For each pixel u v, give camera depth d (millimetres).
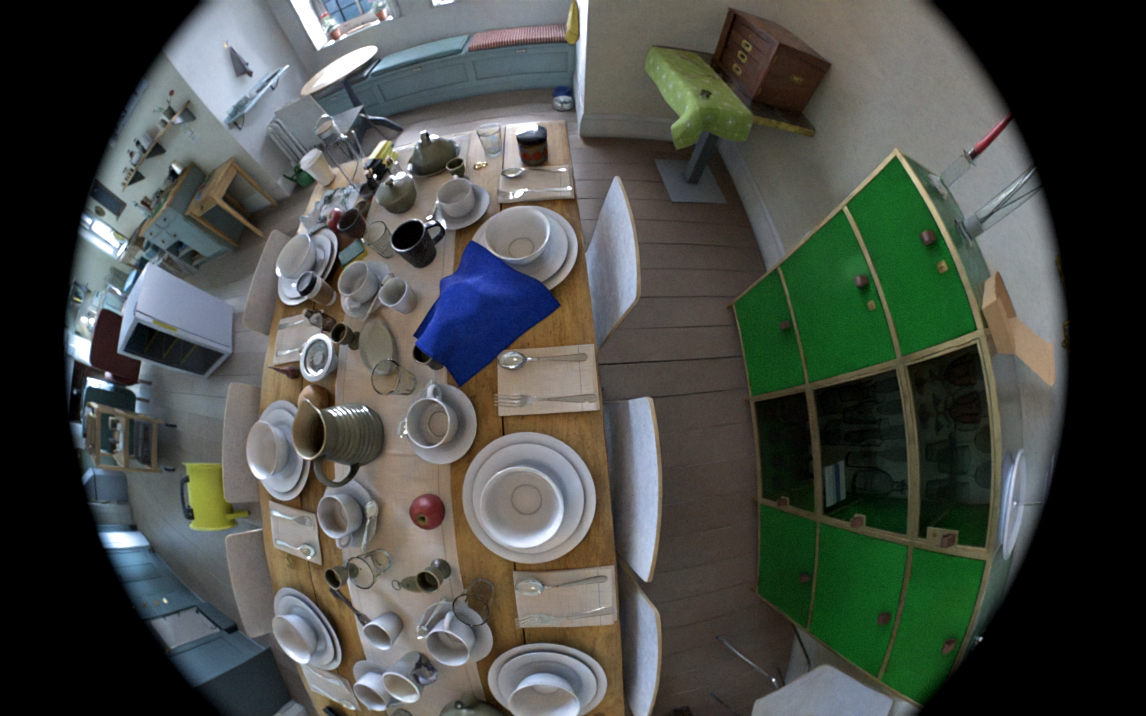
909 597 286
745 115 864
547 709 342
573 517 484
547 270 615
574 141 1776
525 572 472
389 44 1570
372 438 493
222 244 1487
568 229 645
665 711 836
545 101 1937
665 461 1236
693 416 1288
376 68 1530
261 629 345
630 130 1729
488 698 379
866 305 591
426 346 521
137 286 615
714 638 971
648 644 398
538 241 628
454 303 545
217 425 1231
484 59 1678
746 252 1532
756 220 1526
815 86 743
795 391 930
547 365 580
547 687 378
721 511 1163
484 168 737
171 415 1219
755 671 874
